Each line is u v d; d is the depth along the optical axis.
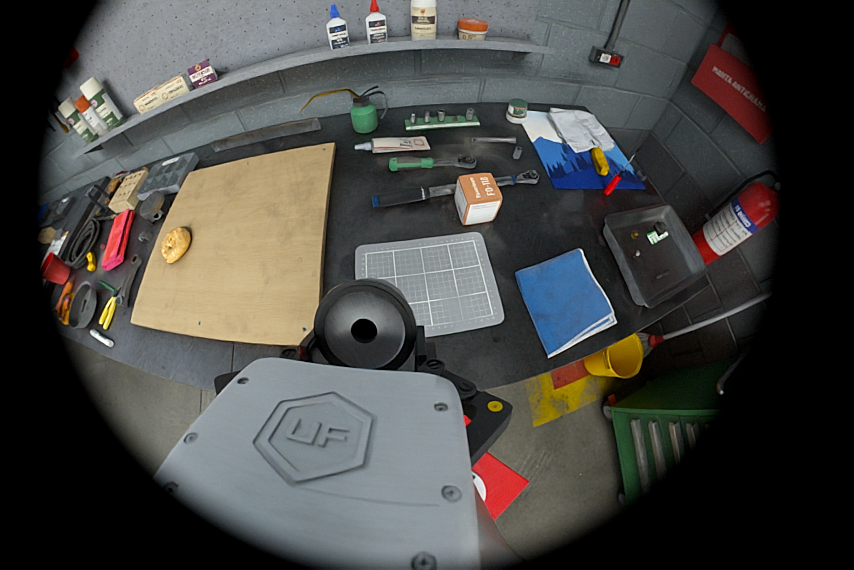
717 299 0.523
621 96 0.725
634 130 0.881
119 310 0.332
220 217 0.478
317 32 0.501
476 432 0.074
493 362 0.318
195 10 0.359
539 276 0.388
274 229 0.456
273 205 0.493
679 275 0.351
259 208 0.490
